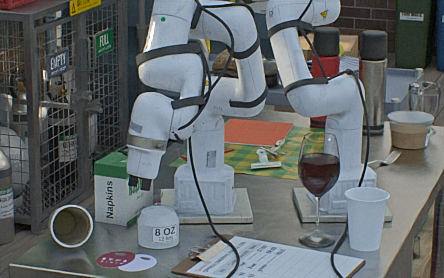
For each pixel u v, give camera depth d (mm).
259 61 2519
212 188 2610
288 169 2988
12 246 4853
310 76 2577
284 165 3018
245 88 2529
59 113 5395
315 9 2635
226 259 2410
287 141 3222
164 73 2363
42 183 5502
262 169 2986
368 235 2457
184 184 2614
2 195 4811
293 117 3457
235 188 2798
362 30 8439
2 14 4775
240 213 2636
